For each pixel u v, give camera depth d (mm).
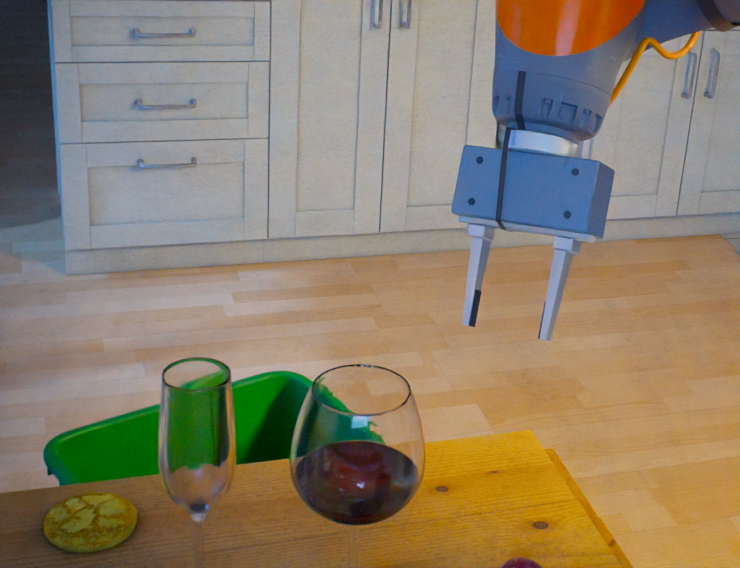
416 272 3429
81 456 1713
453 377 2928
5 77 4621
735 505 2562
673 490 2590
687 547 2418
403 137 3310
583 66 1041
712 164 3698
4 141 4031
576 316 3277
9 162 3873
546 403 2860
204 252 3316
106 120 3030
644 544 2414
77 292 3136
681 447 2744
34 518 1130
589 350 3112
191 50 3025
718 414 2888
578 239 1053
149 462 1790
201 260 3322
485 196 1075
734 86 3615
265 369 2880
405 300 3268
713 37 3515
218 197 3208
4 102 4370
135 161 3087
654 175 3643
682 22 1133
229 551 1114
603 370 3026
